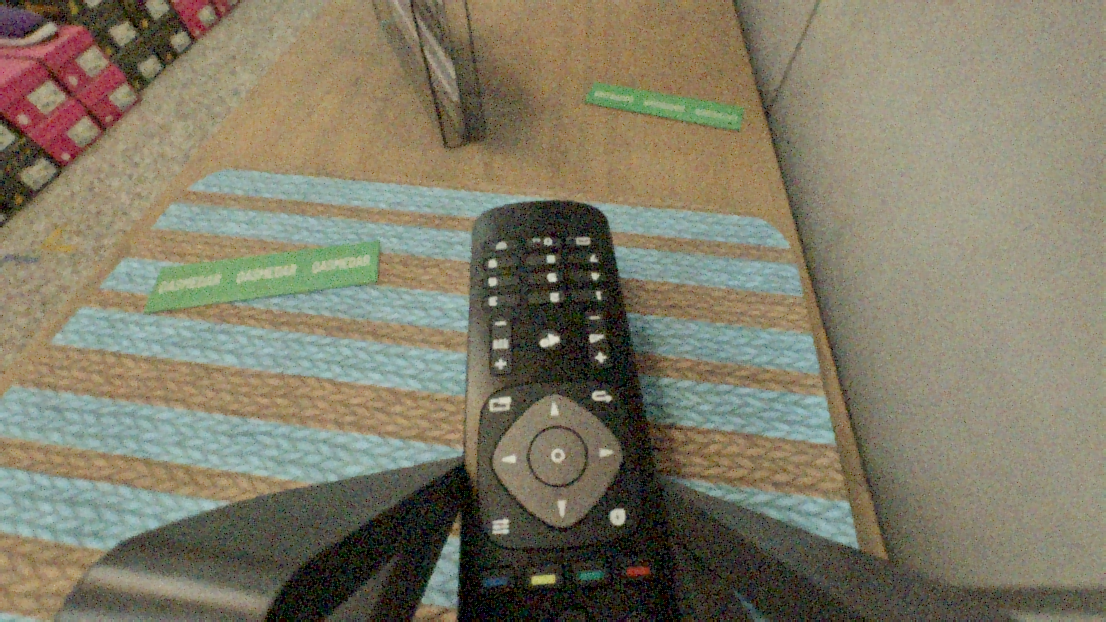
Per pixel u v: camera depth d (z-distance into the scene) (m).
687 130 0.223
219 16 1.937
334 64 0.259
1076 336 0.090
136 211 1.274
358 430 0.133
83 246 1.200
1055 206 0.096
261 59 1.744
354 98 0.239
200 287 0.163
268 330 0.153
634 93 0.240
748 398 0.139
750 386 0.141
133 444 0.131
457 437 0.132
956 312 0.118
